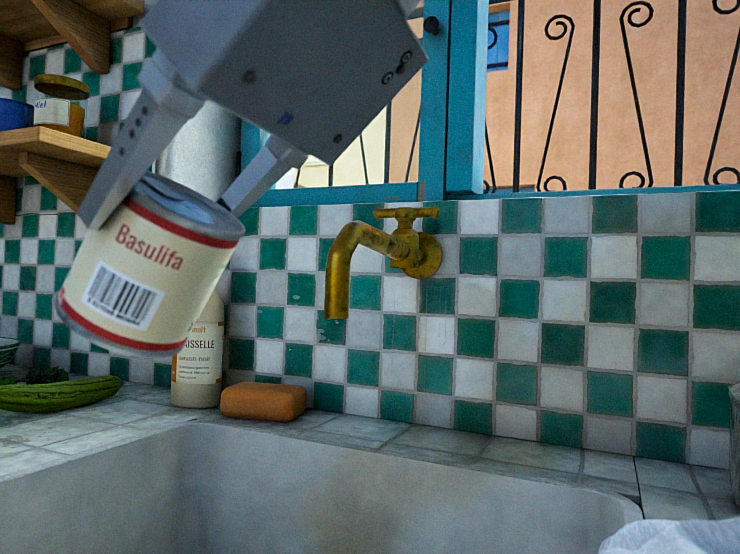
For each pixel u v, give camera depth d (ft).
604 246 1.916
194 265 0.904
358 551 1.779
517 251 2.043
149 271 0.873
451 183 2.767
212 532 2.028
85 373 3.010
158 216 0.850
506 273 2.057
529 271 2.022
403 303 2.229
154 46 2.865
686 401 1.797
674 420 1.810
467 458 1.776
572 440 1.941
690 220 1.808
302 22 0.732
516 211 2.049
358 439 1.951
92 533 1.671
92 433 1.912
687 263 1.808
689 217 1.810
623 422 1.874
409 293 2.220
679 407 1.805
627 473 1.682
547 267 1.995
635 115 16.131
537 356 2.001
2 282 3.346
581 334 1.939
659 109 15.868
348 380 2.324
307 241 2.432
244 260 2.575
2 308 3.338
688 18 15.624
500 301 2.064
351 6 0.772
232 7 0.680
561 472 1.671
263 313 2.520
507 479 1.605
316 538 1.847
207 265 0.925
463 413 2.110
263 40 0.710
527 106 17.457
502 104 17.803
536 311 2.007
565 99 16.975
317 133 0.968
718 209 1.776
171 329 0.944
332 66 0.849
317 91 0.873
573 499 1.526
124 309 0.885
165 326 0.930
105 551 1.711
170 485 1.973
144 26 0.732
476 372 2.094
